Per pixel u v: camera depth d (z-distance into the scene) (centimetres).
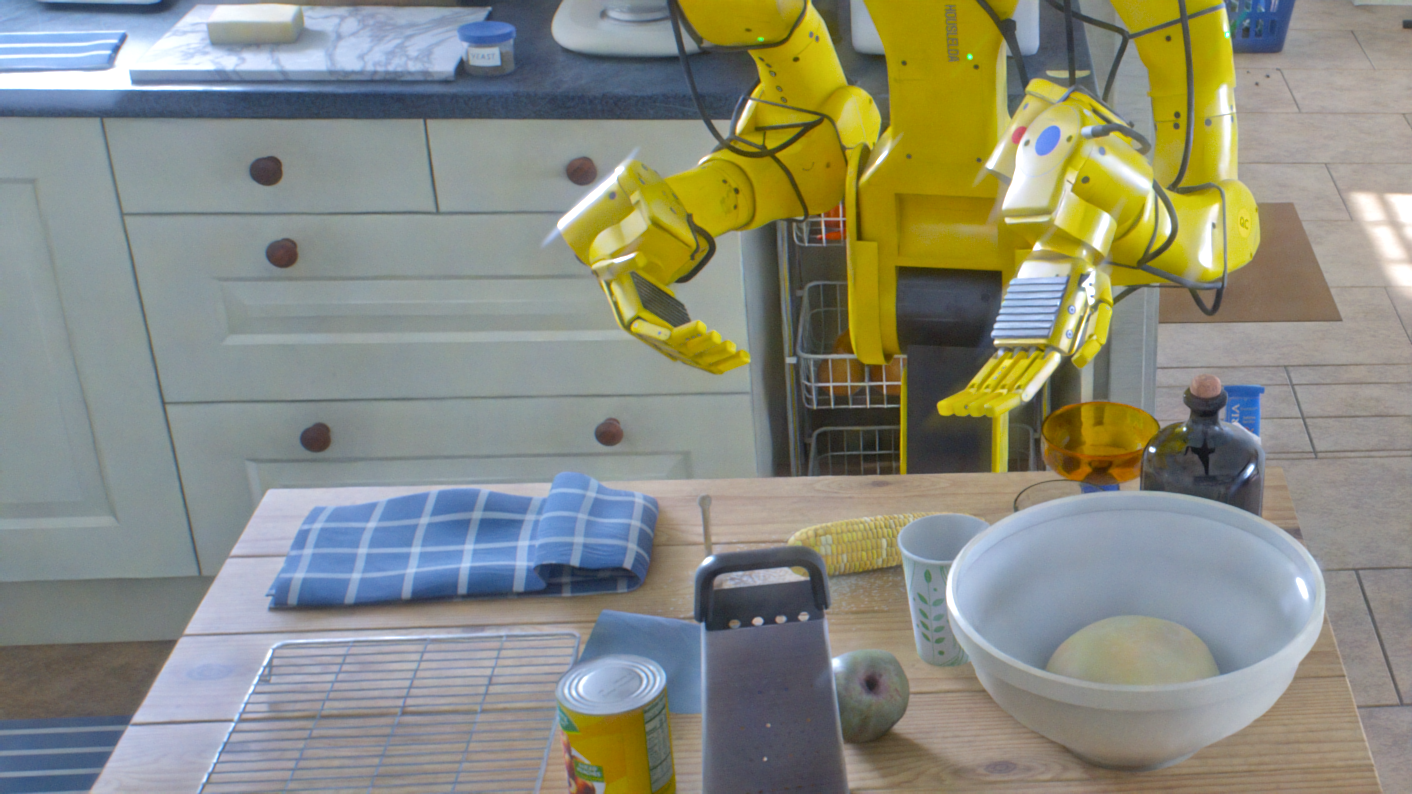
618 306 189.1
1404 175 523.3
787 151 222.6
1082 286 171.6
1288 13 604.8
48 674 300.2
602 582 177.1
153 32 283.4
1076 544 168.8
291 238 277.3
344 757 150.6
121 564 295.4
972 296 225.4
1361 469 380.1
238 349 283.3
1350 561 350.2
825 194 224.8
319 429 287.3
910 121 213.9
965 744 159.8
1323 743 162.6
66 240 272.8
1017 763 158.0
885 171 217.2
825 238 300.7
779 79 223.1
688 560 181.6
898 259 223.2
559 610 173.4
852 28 287.3
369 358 286.8
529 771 153.7
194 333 281.3
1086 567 169.5
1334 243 479.2
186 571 297.5
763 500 191.8
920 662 169.5
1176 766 158.9
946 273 225.8
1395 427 396.3
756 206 217.5
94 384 282.5
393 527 181.9
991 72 211.1
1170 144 208.1
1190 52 201.5
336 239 278.3
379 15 291.0
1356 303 448.6
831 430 367.7
